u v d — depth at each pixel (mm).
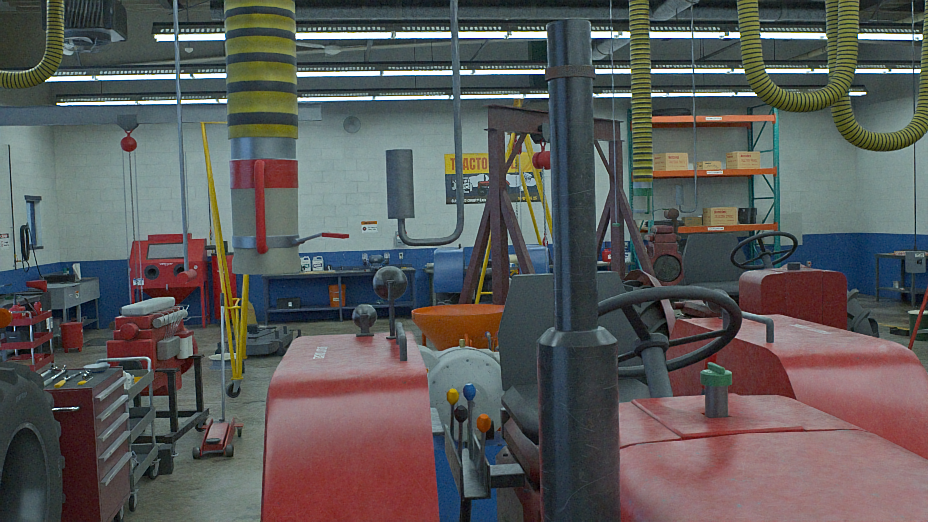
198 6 13676
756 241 16820
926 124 5555
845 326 4934
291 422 2151
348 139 15677
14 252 12850
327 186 15670
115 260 15233
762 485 1215
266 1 1501
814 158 16914
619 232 8527
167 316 6885
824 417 1572
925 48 5581
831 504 1128
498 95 14176
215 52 12874
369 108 15700
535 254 12380
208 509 5465
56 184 15031
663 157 15590
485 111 15988
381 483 2063
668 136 16486
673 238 12639
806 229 16966
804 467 1274
